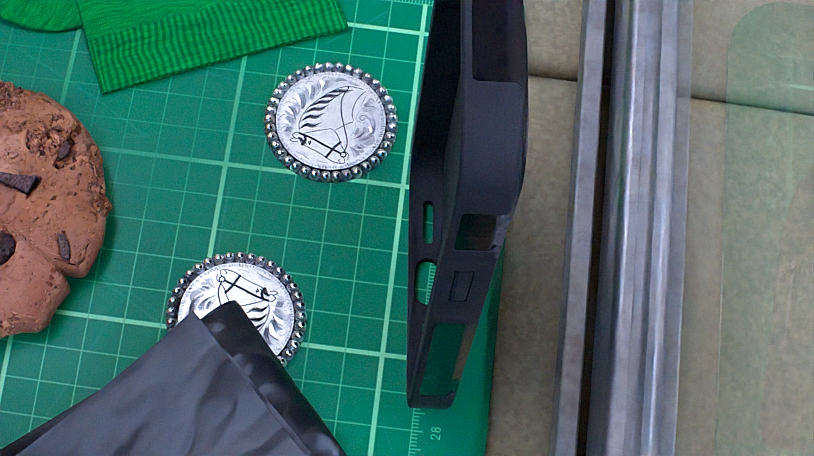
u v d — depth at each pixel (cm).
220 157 44.5
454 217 29.8
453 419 42.0
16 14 45.6
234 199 44.1
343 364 42.4
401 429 41.8
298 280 43.2
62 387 41.5
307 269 43.4
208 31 45.9
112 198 43.8
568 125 46.1
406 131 45.3
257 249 43.5
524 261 44.3
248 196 44.1
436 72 40.0
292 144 44.7
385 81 45.9
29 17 45.6
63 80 45.1
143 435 40.2
